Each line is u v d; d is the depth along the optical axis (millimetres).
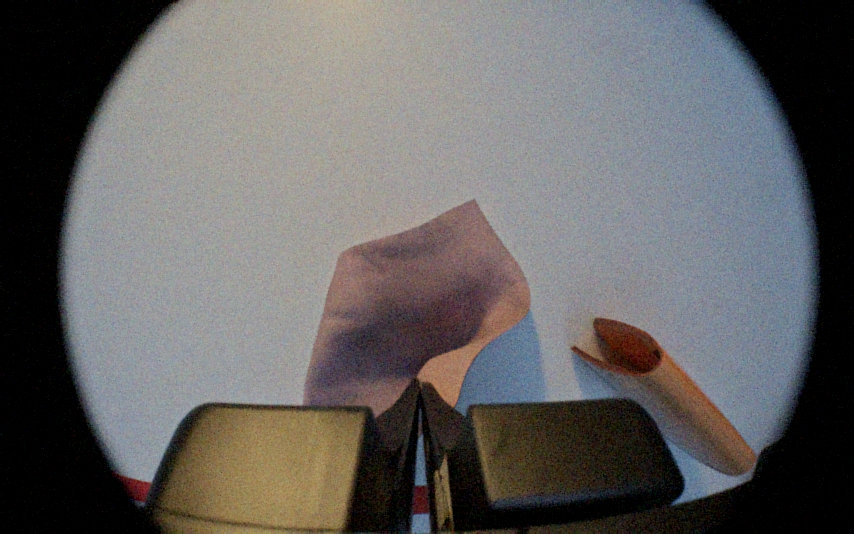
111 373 210
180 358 213
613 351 228
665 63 224
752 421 237
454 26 216
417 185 218
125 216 208
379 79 214
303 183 214
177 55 206
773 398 237
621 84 223
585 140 222
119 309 209
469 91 217
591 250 225
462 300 194
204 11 206
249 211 213
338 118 214
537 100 220
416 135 217
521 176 221
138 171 207
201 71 208
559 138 221
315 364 200
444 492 52
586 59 221
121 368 210
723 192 229
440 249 183
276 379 217
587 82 221
